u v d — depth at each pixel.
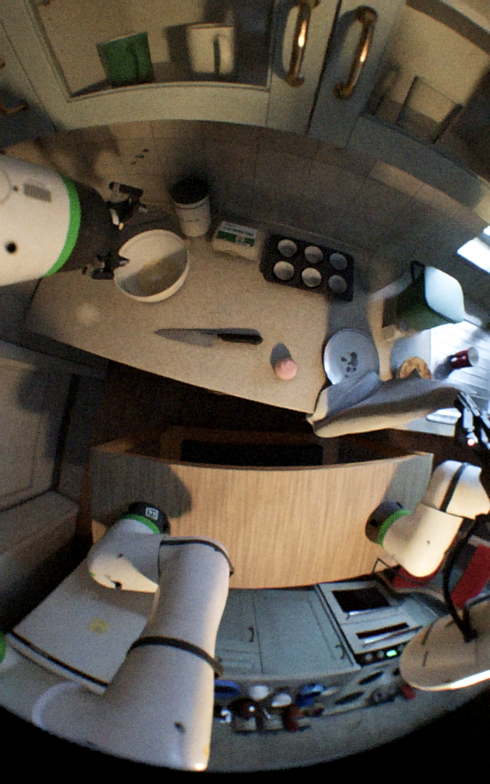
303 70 0.141
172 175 0.665
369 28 0.064
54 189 0.127
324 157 0.481
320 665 0.421
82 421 1.488
